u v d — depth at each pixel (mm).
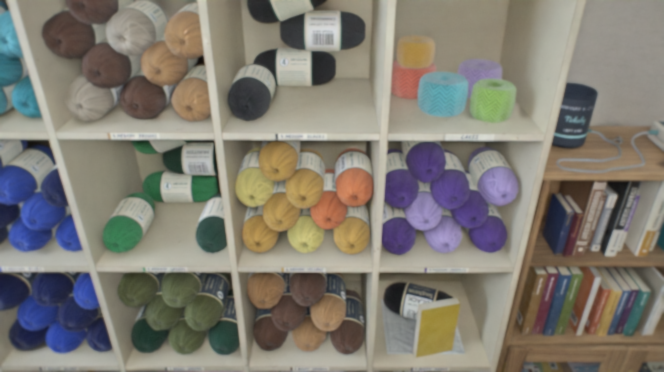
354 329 1353
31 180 1153
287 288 1355
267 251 1234
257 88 1018
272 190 1147
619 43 1302
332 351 1402
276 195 1163
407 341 1433
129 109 1015
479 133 1013
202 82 1027
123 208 1234
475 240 1207
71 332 1355
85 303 1276
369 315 1275
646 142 1295
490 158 1193
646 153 1240
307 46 1190
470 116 1091
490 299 1361
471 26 1250
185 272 1305
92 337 1346
